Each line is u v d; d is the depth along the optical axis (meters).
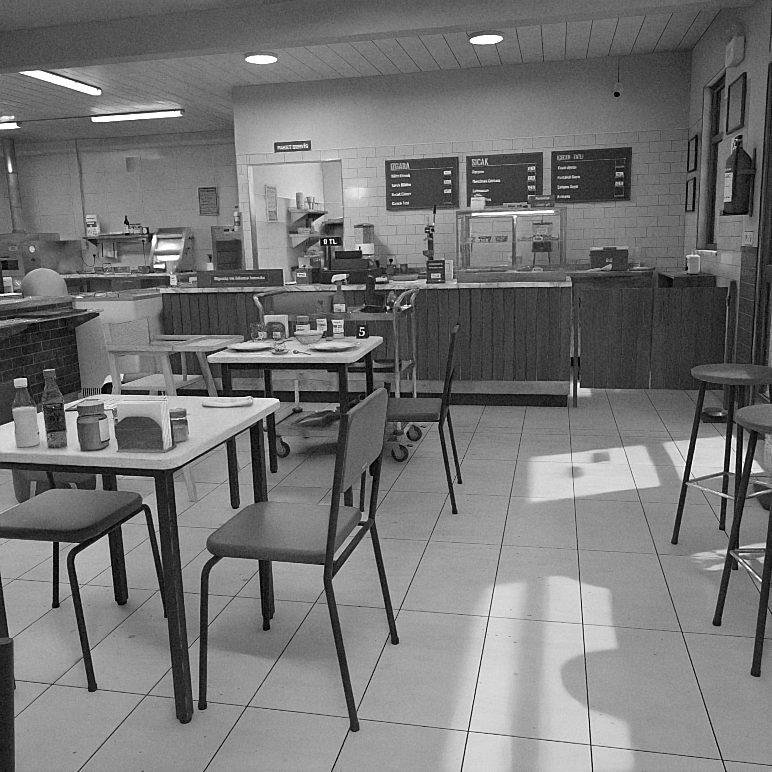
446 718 1.962
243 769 1.794
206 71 7.201
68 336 5.715
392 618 2.316
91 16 5.398
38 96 8.119
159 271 11.443
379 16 5.077
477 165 7.519
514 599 2.596
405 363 4.549
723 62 5.606
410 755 1.825
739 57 4.976
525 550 2.999
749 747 1.817
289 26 5.219
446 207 7.664
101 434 1.864
